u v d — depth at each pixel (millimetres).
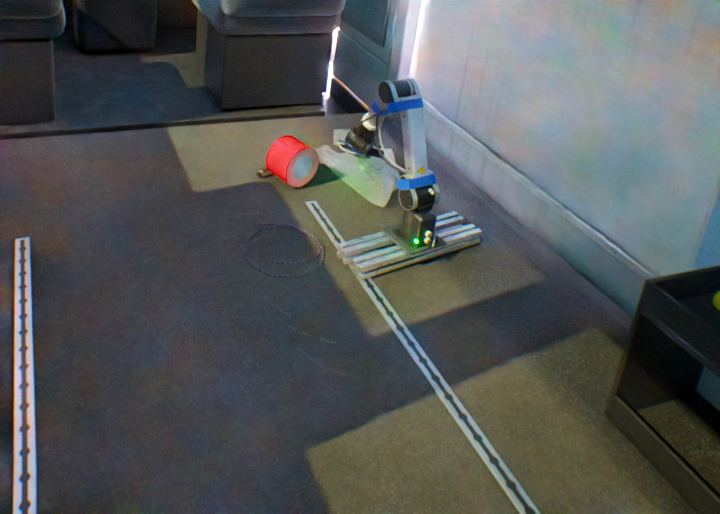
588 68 1846
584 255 1892
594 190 1847
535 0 2023
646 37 1673
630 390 1406
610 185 1796
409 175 1810
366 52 2884
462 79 2373
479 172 2309
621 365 1372
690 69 1568
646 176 1692
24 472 1176
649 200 1687
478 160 2311
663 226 1654
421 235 1809
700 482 1229
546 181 2015
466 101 2357
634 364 1378
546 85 1995
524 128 2091
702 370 1477
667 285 1321
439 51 2497
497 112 2206
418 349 1536
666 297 1267
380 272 1770
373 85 2837
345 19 3032
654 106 1661
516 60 2110
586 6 1844
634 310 1745
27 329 1483
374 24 2780
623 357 1366
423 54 2598
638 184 1715
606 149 1803
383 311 1641
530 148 2071
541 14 2002
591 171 1854
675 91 1606
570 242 1938
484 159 2280
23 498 1134
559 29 1938
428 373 1472
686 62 1577
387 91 1827
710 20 1518
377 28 2757
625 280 1767
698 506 1237
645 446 1329
